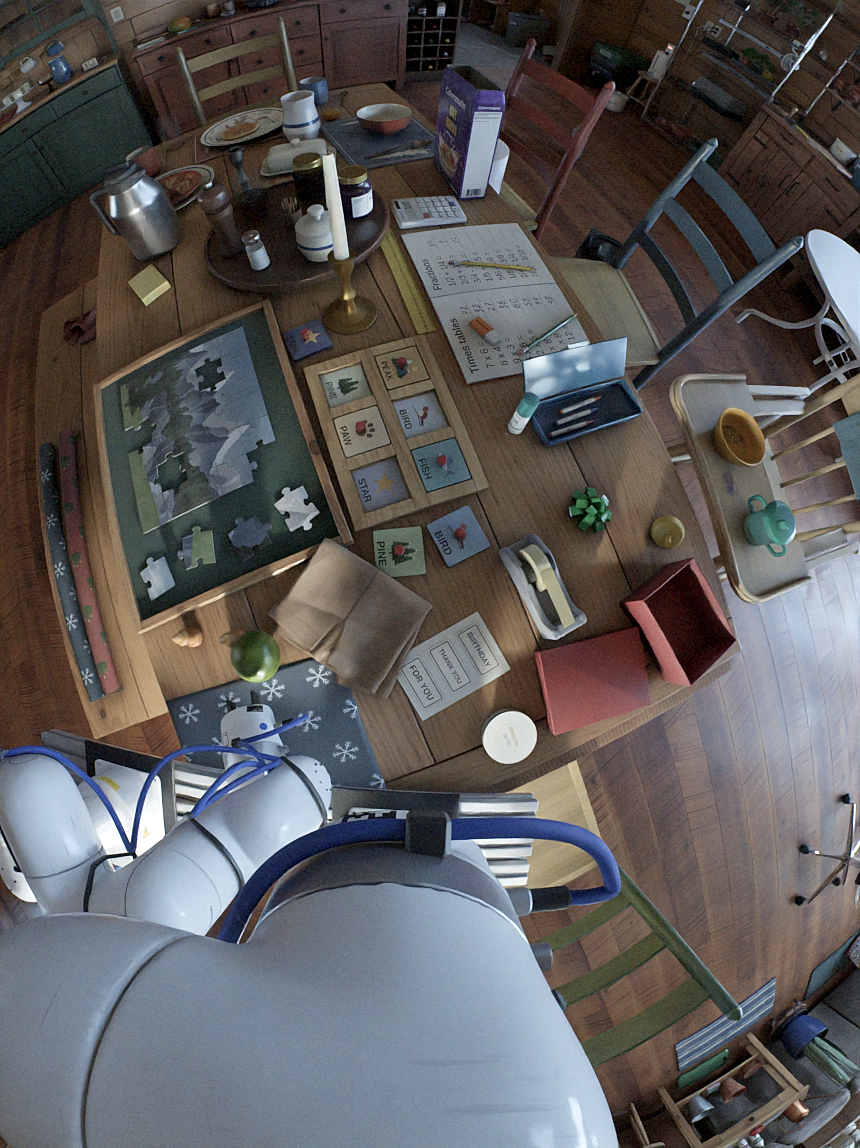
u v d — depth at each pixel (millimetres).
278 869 95
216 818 310
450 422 637
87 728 1248
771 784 1438
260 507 608
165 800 524
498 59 1818
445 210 675
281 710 595
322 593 605
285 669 601
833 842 1450
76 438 889
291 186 637
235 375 619
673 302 1590
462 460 633
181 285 637
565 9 1293
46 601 1269
